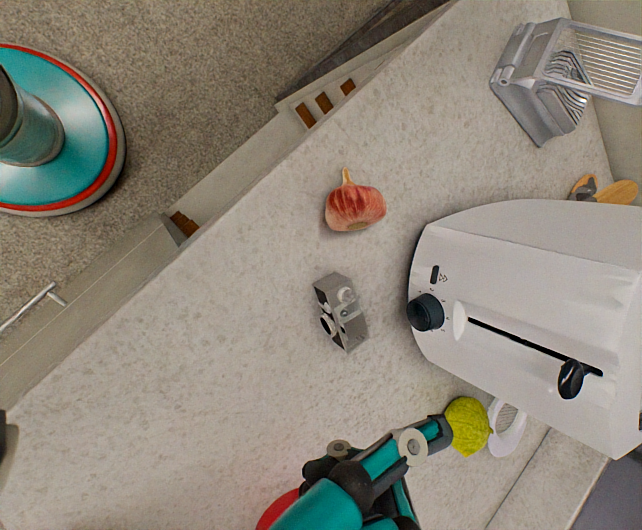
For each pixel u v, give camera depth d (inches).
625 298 7.72
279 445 12.91
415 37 13.08
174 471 11.18
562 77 14.26
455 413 16.07
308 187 11.66
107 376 9.78
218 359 11.23
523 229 10.84
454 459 18.21
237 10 42.33
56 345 15.65
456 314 11.63
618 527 17.99
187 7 39.85
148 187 41.15
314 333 12.78
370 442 15.10
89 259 39.62
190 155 42.67
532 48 14.01
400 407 15.61
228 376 11.49
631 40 12.94
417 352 15.50
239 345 11.48
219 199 40.72
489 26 14.17
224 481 12.09
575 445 21.11
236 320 11.28
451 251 11.85
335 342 12.82
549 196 18.11
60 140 31.10
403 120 12.99
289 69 46.51
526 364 9.87
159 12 38.69
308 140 11.39
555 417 9.67
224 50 42.42
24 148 24.50
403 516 3.99
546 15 15.63
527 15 15.07
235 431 11.96
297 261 11.94
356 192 10.58
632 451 19.71
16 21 33.48
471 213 13.39
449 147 14.29
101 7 36.28
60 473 9.65
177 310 10.36
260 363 11.96
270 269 11.53
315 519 3.57
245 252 11.03
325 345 13.10
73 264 38.99
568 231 10.11
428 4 21.58
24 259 36.89
